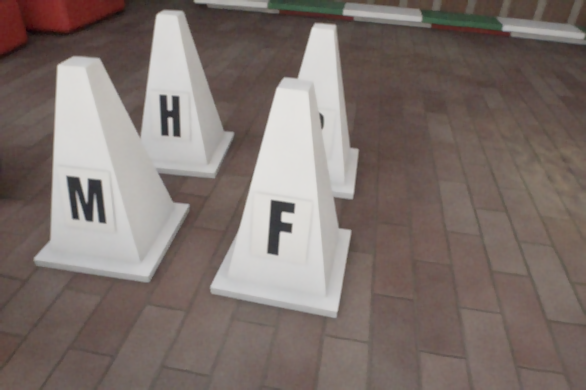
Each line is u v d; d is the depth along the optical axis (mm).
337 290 734
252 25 2207
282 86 600
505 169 1132
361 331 687
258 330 679
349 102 1443
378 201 983
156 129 1007
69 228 745
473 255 848
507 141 1268
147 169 792
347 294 750
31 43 1814
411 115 1383
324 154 707
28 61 1629
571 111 1488
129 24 2122
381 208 962
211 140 1070
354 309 723
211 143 1069
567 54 2090
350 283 771
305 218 664
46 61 1637
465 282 787
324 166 706
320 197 673
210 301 721
